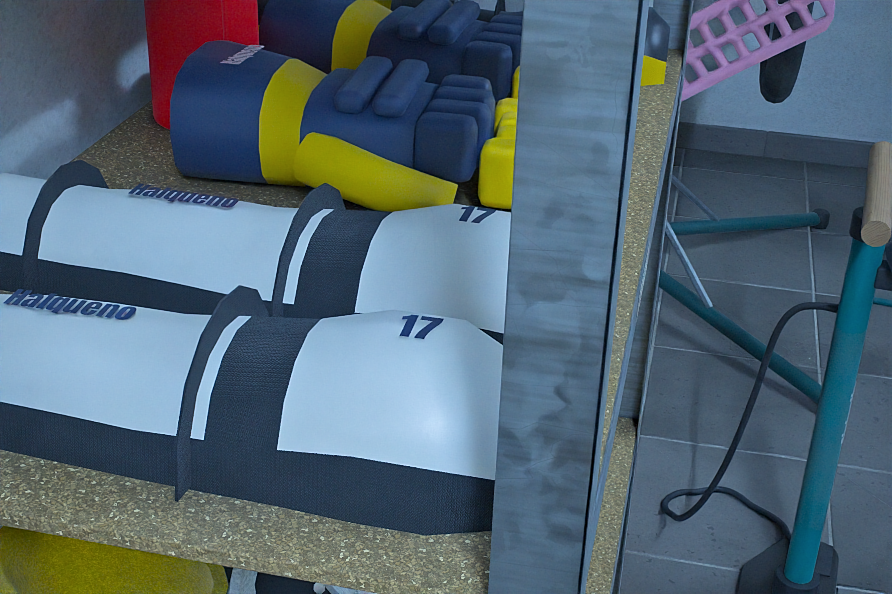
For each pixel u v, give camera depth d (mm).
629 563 1782
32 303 565
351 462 510
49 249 673
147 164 852
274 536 511
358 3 957
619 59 371
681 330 2382
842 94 3075
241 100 783
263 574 782
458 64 906
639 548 1811
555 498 450
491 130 814
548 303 414
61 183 687
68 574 706
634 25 365
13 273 683
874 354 2324
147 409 534
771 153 3174
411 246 624
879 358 2312
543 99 382
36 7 828
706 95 3152
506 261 614
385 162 758
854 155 3129
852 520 1885
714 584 1748
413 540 512
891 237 1443
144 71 1001
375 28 936
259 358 534
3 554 660
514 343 424
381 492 512
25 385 546
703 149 3209
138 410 535
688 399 2168
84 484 537
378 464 508
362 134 774
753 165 3135
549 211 398
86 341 549
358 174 753
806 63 3060
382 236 635
